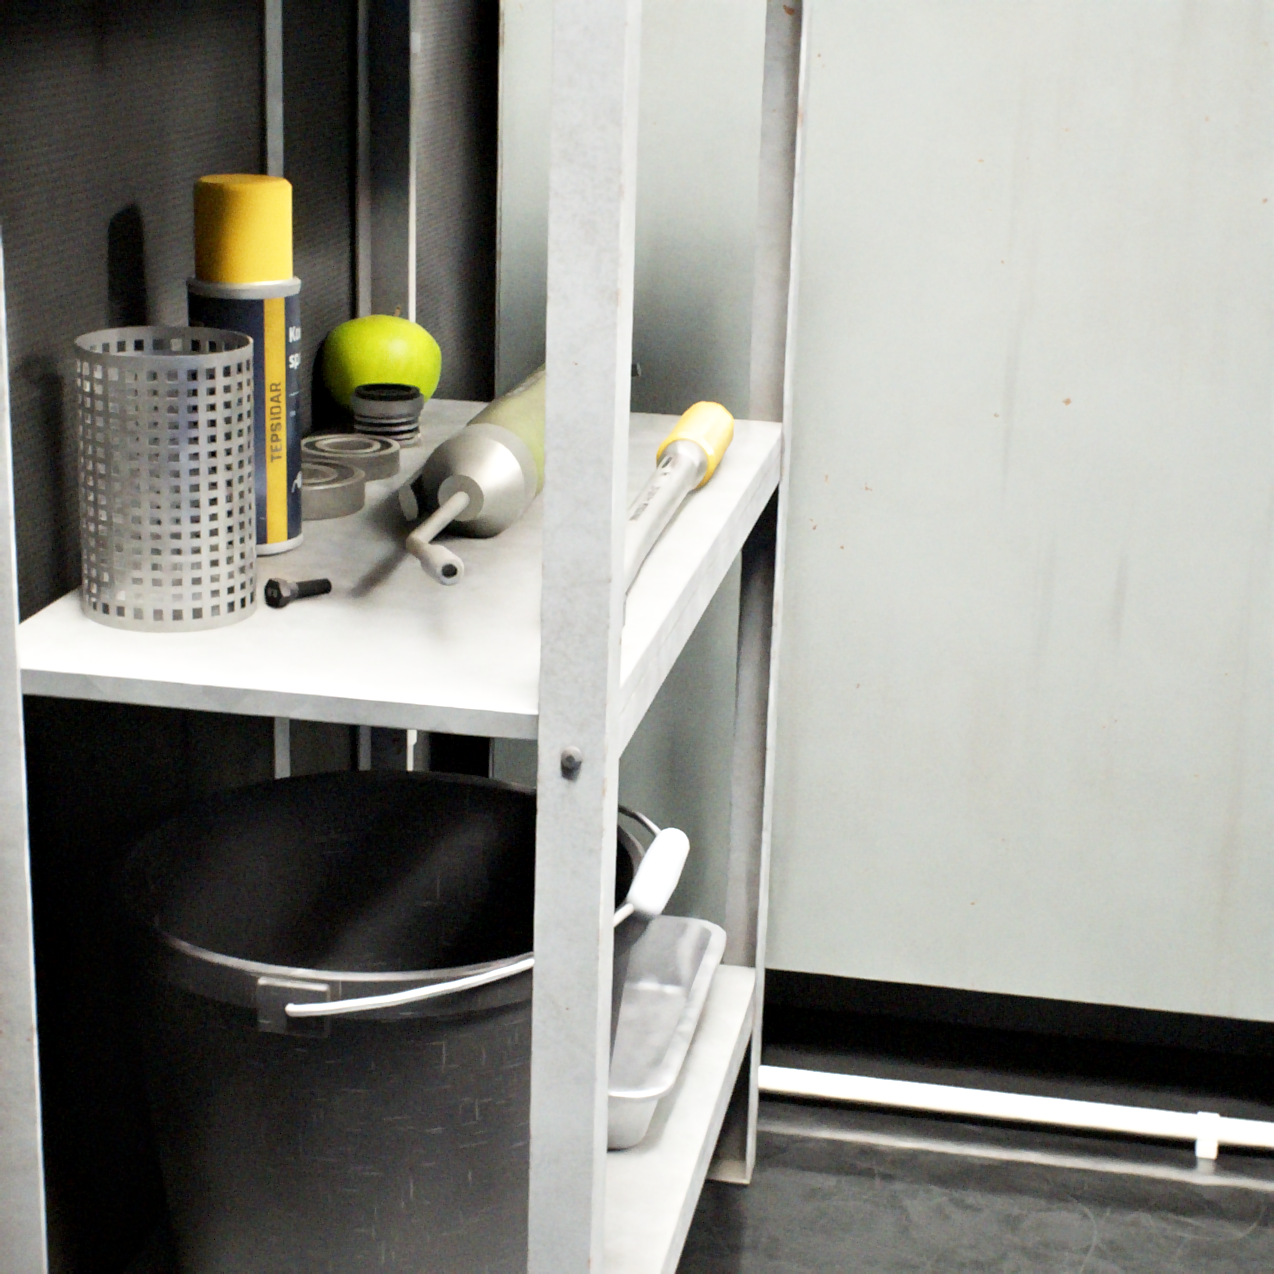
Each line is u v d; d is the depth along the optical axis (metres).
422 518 1.350
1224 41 1.661
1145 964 1.858
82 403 1.114
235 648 1.109
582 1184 1.093
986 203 1.721
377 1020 1.132
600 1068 1.084
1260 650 1.774
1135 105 1.684
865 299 1.756
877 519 1.800
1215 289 1.708
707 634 1.849
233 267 1.218
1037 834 1.845
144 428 1.099
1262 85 1.665
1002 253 1.729
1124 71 1.679
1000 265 1.731
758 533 1.654
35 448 1.153
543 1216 1.101
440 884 1.385
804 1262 1.666
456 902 1.385
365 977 1.118
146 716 1.325
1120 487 1.760
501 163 1.778
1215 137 1.680
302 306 1.534
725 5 1.716
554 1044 1.076
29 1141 1.141
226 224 1.213
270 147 1.439
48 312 1.155
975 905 1.870
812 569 1.820
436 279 1.850
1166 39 1.668
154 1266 1.343
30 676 1.076
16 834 1.096
